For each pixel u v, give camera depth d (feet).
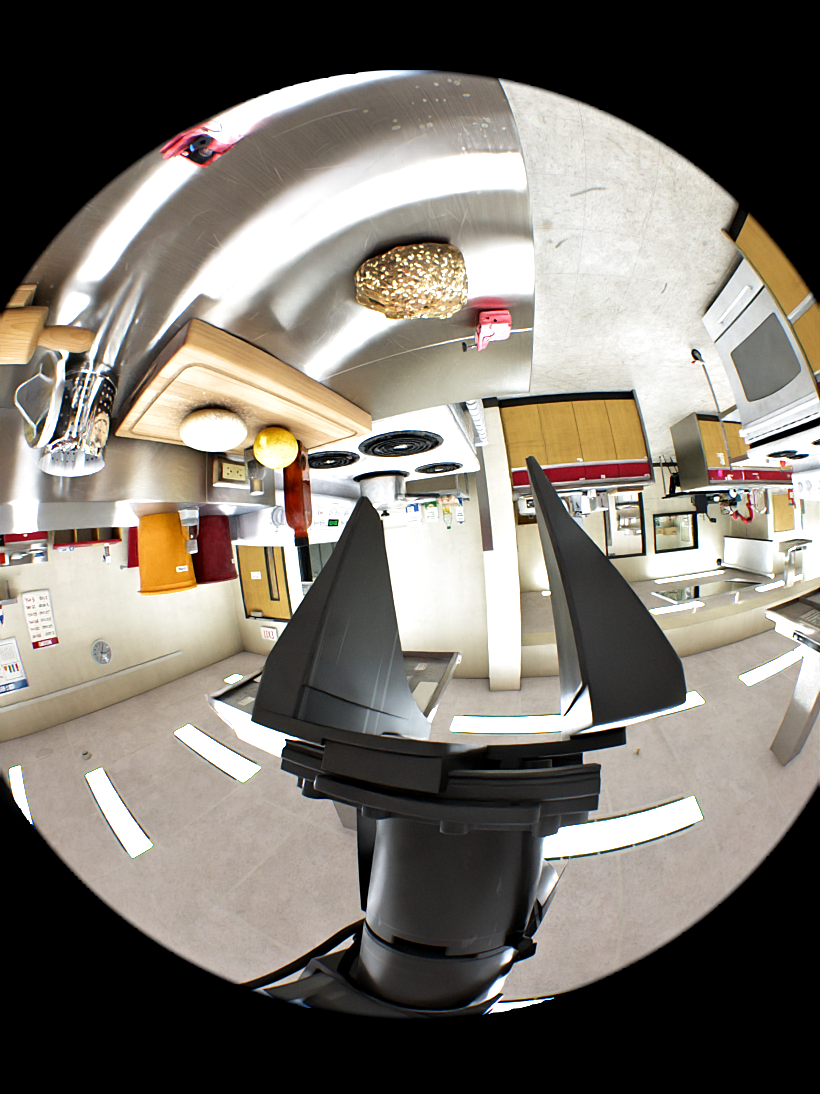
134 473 1.146
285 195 0.287
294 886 2.073
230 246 0.396
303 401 1.277
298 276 0.614
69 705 3.935
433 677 3.958
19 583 2.922
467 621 9.608
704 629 6.698
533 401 7.881
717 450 6.909
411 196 0.364
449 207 0.404
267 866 2.375
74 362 0.414
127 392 0.824
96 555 6.562
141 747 4.475
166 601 9.629
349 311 0.848
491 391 1.655
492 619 8.462
